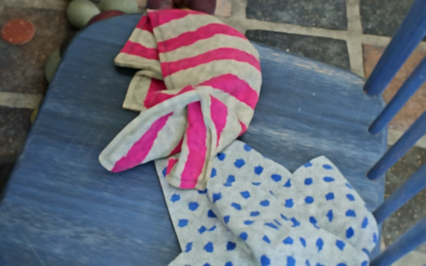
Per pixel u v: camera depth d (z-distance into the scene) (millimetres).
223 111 708
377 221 677
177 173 682
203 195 692
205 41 772
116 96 757
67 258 643
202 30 785
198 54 761
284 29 1471
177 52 775
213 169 709
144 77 767
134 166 709
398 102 713
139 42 800
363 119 775
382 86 780
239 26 1462
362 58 1447
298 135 753
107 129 731
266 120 760
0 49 1356
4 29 1378
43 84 1318
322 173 696
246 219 632
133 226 670
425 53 1474
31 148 708
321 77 804
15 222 659
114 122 737
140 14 832
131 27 818
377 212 671
